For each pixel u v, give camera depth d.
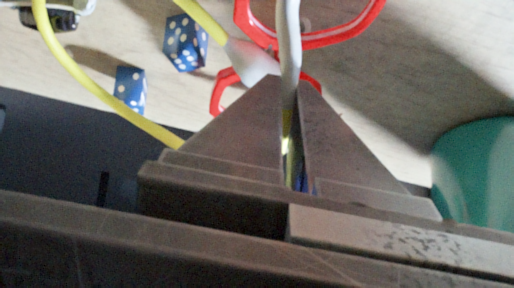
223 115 0.116
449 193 0.281
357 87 0.261
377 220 0.069
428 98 0.266
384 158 0.339
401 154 0.332
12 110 2.117
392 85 0.257
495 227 0.254
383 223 0.069
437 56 0.233
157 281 0.054
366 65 0.243
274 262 0.055
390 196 0.087
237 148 0.101
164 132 0.236
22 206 0.056
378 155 0.335
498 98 0.262
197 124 0.311
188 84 0.269
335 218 0.067
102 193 2.647
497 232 0.073
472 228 0.073
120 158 2.514
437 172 0.296
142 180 0.068
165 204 0.069
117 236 0.054
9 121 2.214
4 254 0.054
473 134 0.277
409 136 0.308
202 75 0.260
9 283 0.055
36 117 2.161
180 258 0.053
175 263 0.054
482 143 0.272
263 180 0.083
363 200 0.083
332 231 0.064
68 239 0.053
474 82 0.250
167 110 0.297
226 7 0.212
